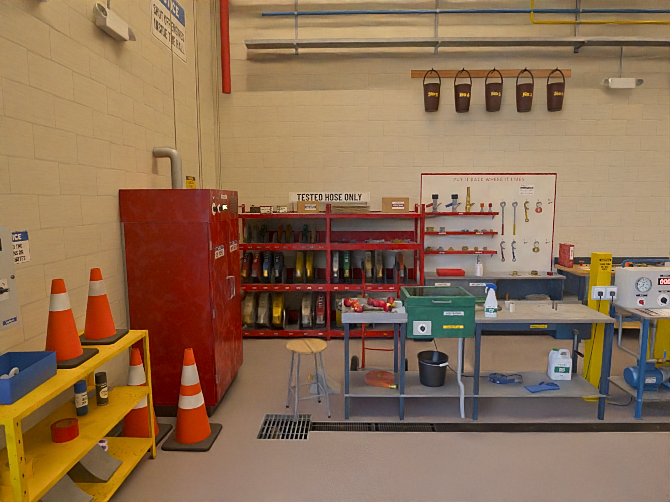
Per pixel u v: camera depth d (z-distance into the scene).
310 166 5.820
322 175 5.831
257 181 5.861
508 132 5.705
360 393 3.492
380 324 5.849
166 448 3.057
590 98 5.627
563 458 2.944
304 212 5.493
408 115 5.710
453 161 5.767
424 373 3.606
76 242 2.819
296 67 5.672
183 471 2.827
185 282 3.408
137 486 2.673
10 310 2.063
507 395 3.445
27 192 2.377
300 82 5.693
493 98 5.438
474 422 3.442
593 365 3.789
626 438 3.180
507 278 5.504
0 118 2.183
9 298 2.057
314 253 5.960
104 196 3.152
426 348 5.181
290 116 5.748
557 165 5.740
